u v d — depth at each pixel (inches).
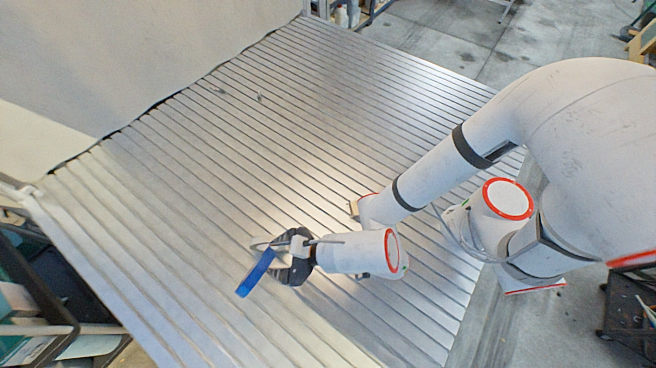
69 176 33.22
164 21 34.99
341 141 37.92
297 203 31.98
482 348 51.44
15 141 29.58
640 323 49.44
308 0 53.99
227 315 25.33
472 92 43.87
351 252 17.64
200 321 25.42
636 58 96.47
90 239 28.97
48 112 30.32
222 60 46.21
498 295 56.73
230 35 44.36
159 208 31.17
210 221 30.95
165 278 26.99
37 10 25.47
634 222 7.79
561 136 9.71
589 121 9.00
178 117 39.15
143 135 37.38
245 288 20.81
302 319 25.72
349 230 30.78
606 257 8.83
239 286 21.42
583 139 9.07
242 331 24.65
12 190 30.05
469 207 25.60
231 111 40.09
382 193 21.05
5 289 34.50
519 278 19.79
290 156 35.78
